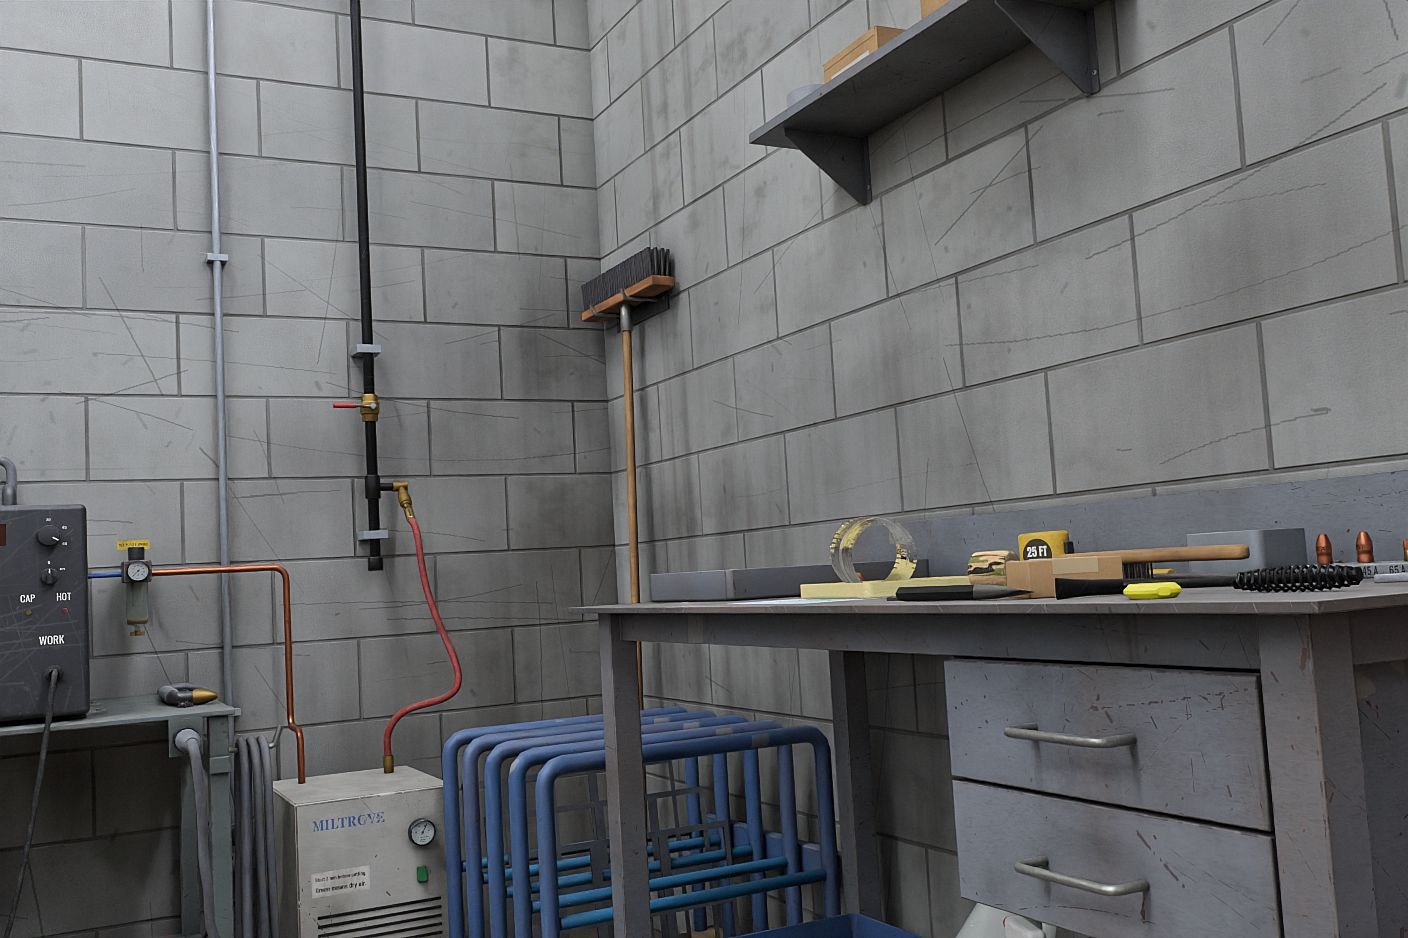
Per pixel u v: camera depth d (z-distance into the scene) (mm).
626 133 3499
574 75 3686
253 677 3131
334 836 2702
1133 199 1906
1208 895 1102
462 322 3462
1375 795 1102
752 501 2918
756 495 2902
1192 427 1815
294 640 3184
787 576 2094
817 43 2655
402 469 3348
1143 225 1889
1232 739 1078
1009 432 2153
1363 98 1577
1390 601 991
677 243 3235
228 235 3205
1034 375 2098
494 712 3398
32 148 3021
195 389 3134
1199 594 1200
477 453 3445
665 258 3240
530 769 3428
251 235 3231
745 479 2945
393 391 3357
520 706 3432
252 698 3126
